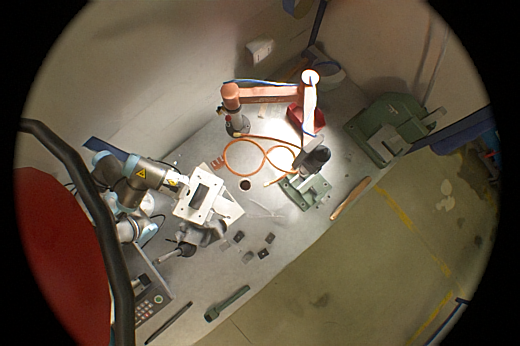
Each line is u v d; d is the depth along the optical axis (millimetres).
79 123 499
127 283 150
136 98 579
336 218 927
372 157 949
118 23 378
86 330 161
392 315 1668
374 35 780
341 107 1011
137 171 489
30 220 155
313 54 1016
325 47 1046
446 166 1878
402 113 693
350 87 1029
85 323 161
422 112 672
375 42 800
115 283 145
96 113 517
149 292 850
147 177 501
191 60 635
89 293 171
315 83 635
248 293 879
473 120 656
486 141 1665
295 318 1679
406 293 1697
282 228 921
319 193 891
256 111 1010
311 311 1687
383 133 931
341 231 1792
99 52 399
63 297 151
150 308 815
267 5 623
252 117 1005
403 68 779
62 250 165
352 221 1804
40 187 186
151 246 911
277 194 945
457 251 1746
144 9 393
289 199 941
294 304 1698
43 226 162
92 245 190
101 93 482
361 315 1675
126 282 150
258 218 929
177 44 529
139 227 716
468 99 627
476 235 1765
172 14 448
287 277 1734
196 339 846
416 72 743
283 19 764
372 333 1646
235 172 939
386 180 1860
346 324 1665
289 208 935
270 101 746
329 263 1750
